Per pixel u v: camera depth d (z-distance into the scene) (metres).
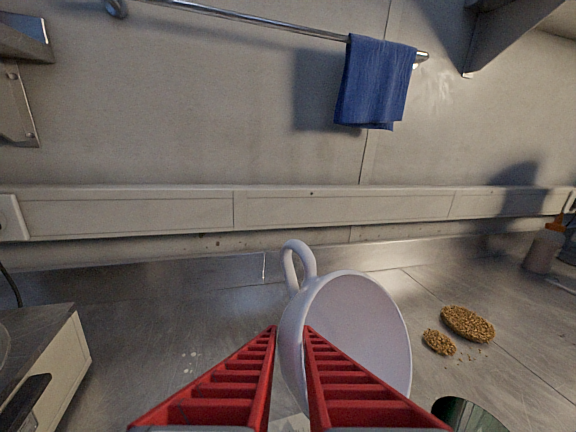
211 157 0.493
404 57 0.469
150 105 0.433
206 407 0.064
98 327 0.459
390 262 0.729
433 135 0.631
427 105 0.594
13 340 0.277
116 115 0.424
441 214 0.680
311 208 0.552
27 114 0.387
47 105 0.393
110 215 0.436
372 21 0.489
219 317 0.504
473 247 0.820
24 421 0.249
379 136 0.587
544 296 0.657
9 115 0.366
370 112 0.489
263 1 0.426
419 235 0.749
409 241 0.721
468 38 0.562
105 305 0.515
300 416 0.338
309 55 0.478
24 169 0.414
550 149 0.782
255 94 0.475
